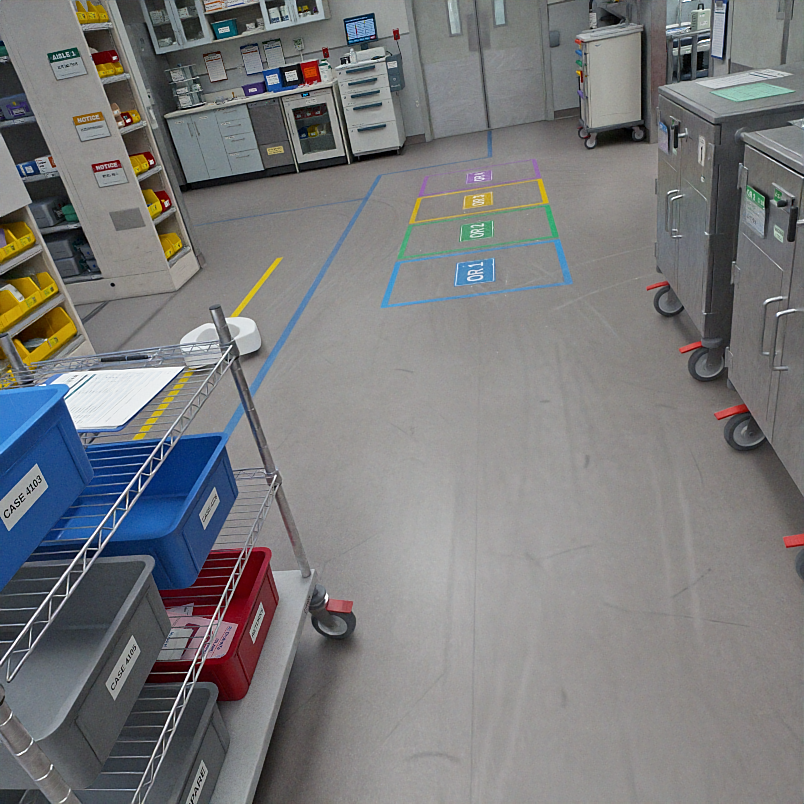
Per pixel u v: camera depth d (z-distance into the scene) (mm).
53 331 3798
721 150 2114
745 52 3653
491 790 1424
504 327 3375
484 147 7471
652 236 4110
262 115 7901
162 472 1524
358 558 2114
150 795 1291
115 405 1221
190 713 1349
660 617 1722
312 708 1675
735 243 2260
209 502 1361
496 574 1951
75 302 5045
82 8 4145
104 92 4245
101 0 4352
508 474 2344
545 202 5163
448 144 8028
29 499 880
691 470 2189
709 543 1906
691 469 2193
